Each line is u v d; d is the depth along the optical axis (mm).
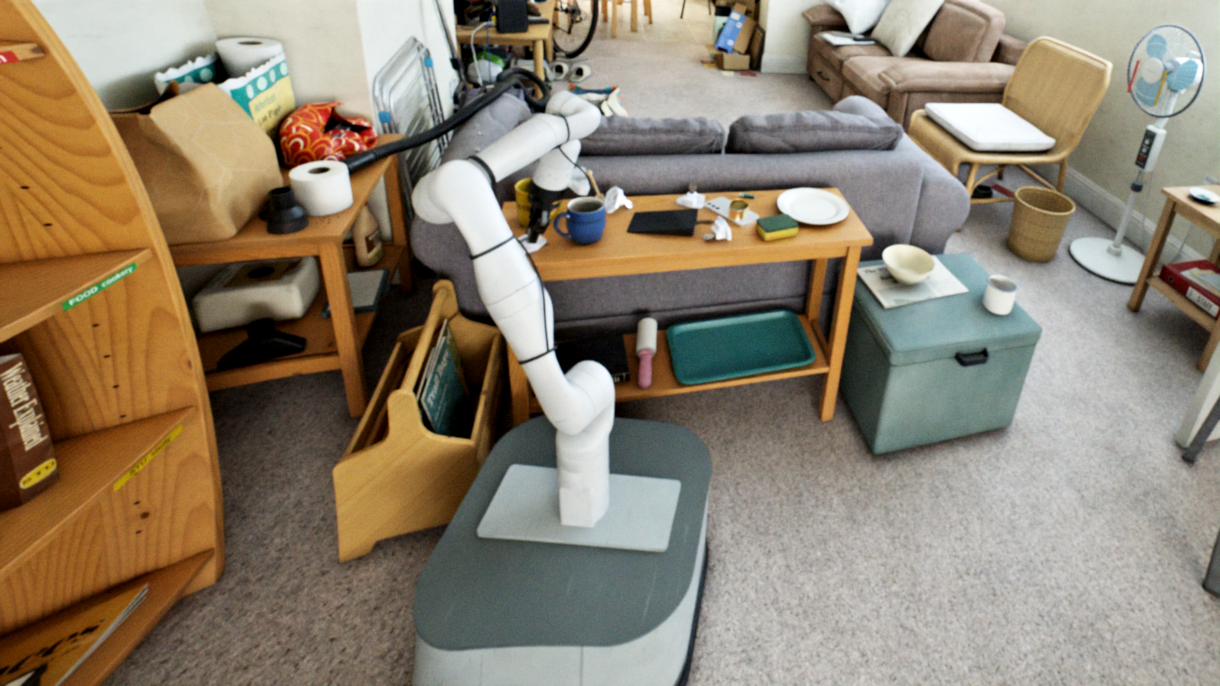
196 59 1695
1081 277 2861
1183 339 2526
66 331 1162
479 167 1163
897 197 2065
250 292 1698
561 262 1434
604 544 1196
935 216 2155
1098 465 1899
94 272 1081
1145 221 3164
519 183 1545
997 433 1969
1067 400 2137
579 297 1846
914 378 1735
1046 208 3050
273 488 1568
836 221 1710
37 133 1047
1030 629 1446
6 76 1017
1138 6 3204
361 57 1957
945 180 2142
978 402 1870
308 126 1773
